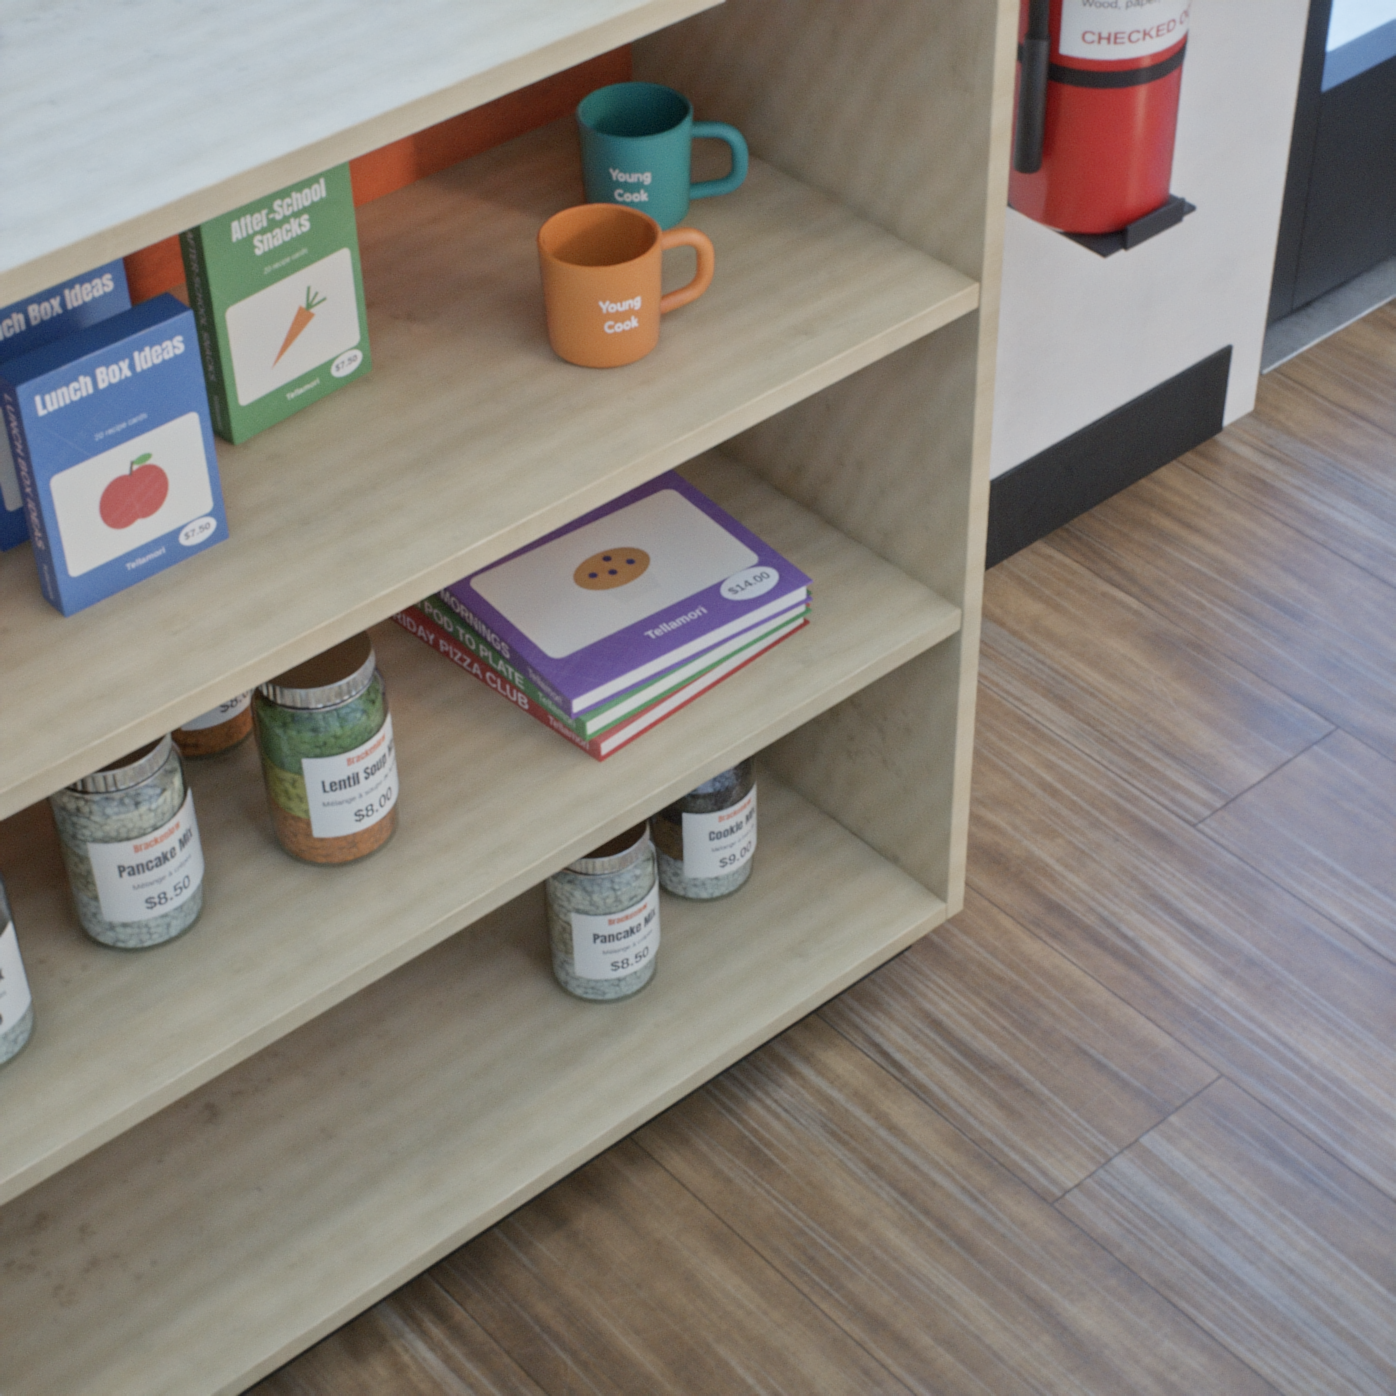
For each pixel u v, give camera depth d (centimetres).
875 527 193.4
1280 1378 187.7
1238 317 261.8
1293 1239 196.4
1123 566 253.8
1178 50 209.0
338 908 169.4
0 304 124.5
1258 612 248.5
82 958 166.6
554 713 179.4
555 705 178.8
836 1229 197.8
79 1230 186.7
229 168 130.0
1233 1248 195.9
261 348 159.1
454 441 161.2
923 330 171.2
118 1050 161.1
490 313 171.2
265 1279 183.4
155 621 149.3
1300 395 273.5
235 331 157.0
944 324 177.3
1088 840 227.1
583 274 161.5
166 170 130.0
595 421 162.4
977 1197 199.7
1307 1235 196.6
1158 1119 204.8
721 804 202.4
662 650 179.2
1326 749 234.7
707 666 182.8
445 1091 195.3
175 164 130.4
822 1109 206.2
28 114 134.2
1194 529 257.8
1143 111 209.8
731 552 186.7
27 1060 160.6
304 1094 195.4
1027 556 255.2
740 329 169.3
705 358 167.0
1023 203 217.4
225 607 150.1
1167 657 244.1
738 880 208.7
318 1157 191.1
